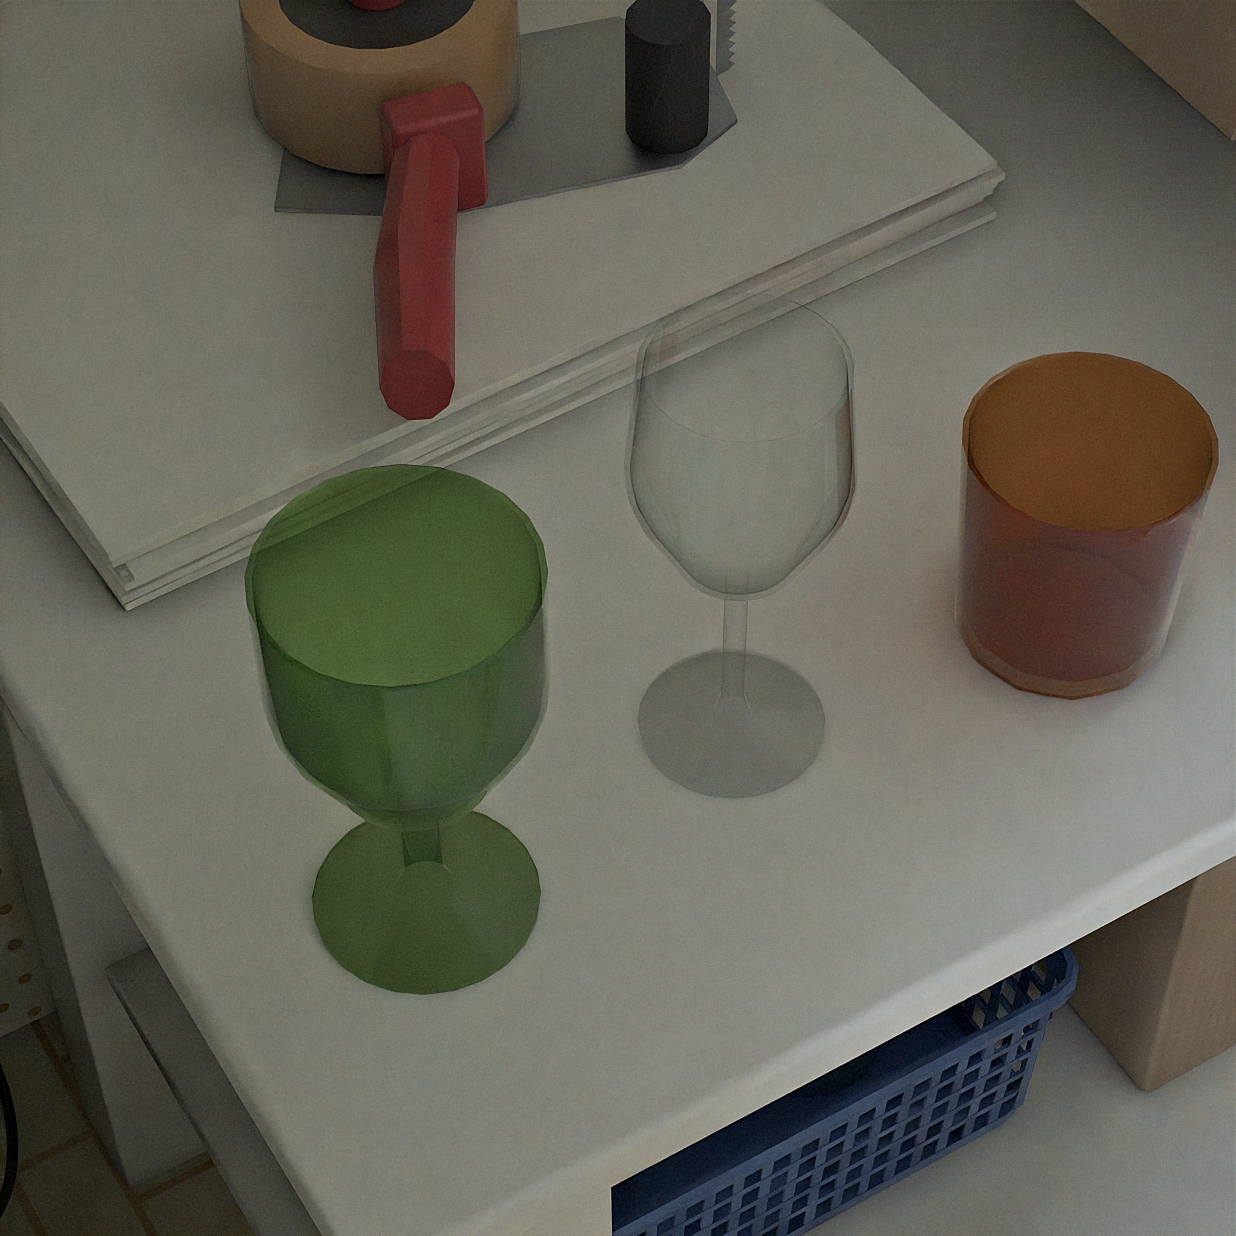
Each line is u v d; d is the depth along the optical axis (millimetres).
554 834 952
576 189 1108
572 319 1063
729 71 1153
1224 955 1438
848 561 1027
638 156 1117
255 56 1098
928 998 916
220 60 1160
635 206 1103
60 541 1035
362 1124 882
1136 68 1200
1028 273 1121
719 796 961
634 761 971
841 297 1113
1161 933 1418
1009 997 1550
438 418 1041
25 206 1105
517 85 1129
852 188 1108
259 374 1046
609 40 1163
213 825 955
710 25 1092
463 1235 861
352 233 1094
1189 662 997
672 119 1106
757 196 1106
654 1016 906
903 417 1072
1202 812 956
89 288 1075
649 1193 1471
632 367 1084
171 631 1008
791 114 1136
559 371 1058
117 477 1014
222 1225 1712
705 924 928
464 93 1068
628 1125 882
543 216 1099
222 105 1142
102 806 960
